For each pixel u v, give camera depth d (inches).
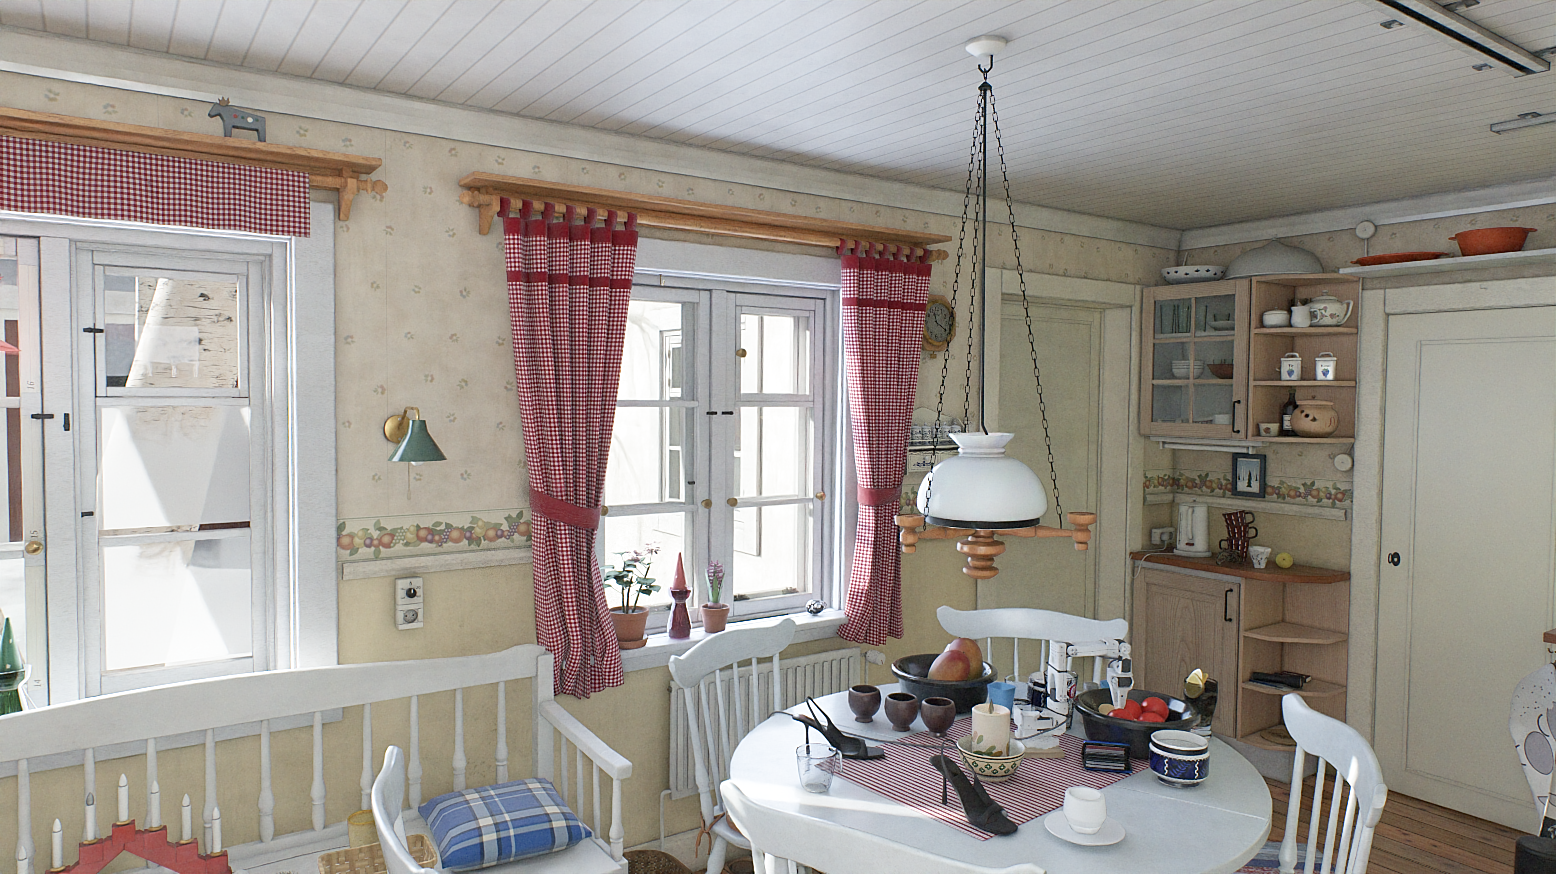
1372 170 136.22
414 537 110.05
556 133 115.90
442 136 109.71
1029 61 93.04
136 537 100.51
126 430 100.21
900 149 126.85
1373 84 98.95
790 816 65.43
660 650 123.94
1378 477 160.10
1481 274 148.33
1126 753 91.76
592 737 103.55
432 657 111.69
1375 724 161.81
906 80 98.98
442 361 111.06
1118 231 177.43
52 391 92.56
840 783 87.44
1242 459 179.31
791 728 101.70
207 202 93.99
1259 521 177.29
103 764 94.33
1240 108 107.56
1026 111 109.41
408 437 100.86
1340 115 109.89
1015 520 85.03
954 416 157.16
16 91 88.66
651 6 80.58
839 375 143.97
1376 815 70.00
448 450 111.82
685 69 96.21
